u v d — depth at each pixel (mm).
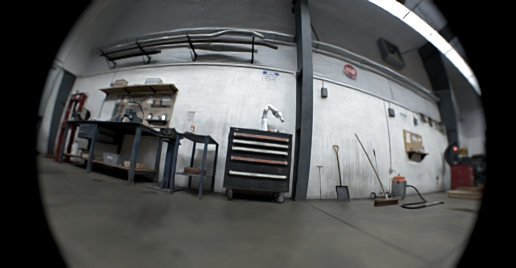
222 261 497
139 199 1050
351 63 3180
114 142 2086
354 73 3068
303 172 2160
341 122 2677
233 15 3120
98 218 501
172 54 2782
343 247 641
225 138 2427
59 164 1274
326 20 3447
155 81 2263
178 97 2470
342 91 2808
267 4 3350
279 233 864
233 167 1806
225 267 460
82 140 2105
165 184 1770
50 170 843
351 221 1090
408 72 3534
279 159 2010
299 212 1436
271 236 810
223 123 2464
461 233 428
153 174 2212
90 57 2521
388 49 3263
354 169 2549
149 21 2938
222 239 700
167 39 2220
